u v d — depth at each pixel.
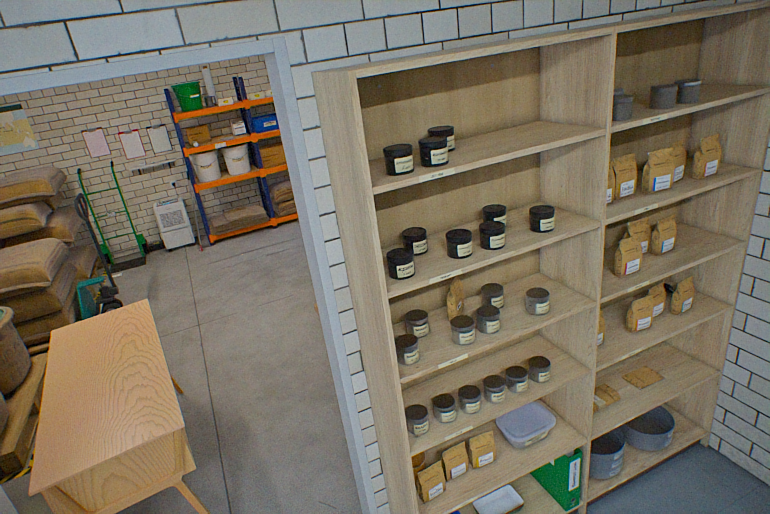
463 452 1.836
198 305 4.565
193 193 6.233
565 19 1.587
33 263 3.850
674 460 2.321
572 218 1.602
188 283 5.067
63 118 5.407
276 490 2.493
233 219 6.025
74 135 5.503
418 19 1.396
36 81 1.096
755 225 1.878
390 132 1.470
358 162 1.176
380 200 1.534
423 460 1.878
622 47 1.705
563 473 1.991
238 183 6.416
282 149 6.041
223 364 3.610
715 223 2.001
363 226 1.282
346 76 1.087
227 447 2.822
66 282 4.281
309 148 1.399
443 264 1.425
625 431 2.311
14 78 1.079
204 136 5.832
